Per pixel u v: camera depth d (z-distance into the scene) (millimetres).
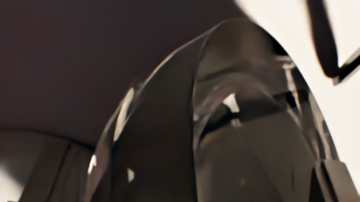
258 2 211
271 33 212
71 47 226
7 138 230
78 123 232
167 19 217
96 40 223
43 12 224
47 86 230
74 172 161
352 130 215
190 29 217
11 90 233
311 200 167
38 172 150
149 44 220
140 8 218
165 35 219
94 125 231
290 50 213
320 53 211
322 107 215
